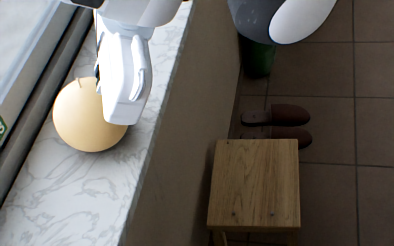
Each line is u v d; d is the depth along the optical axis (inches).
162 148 44.63
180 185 51.02
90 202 27.34
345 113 80.61
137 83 21.22
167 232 47.11
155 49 35.12
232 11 19.66
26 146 30.57
